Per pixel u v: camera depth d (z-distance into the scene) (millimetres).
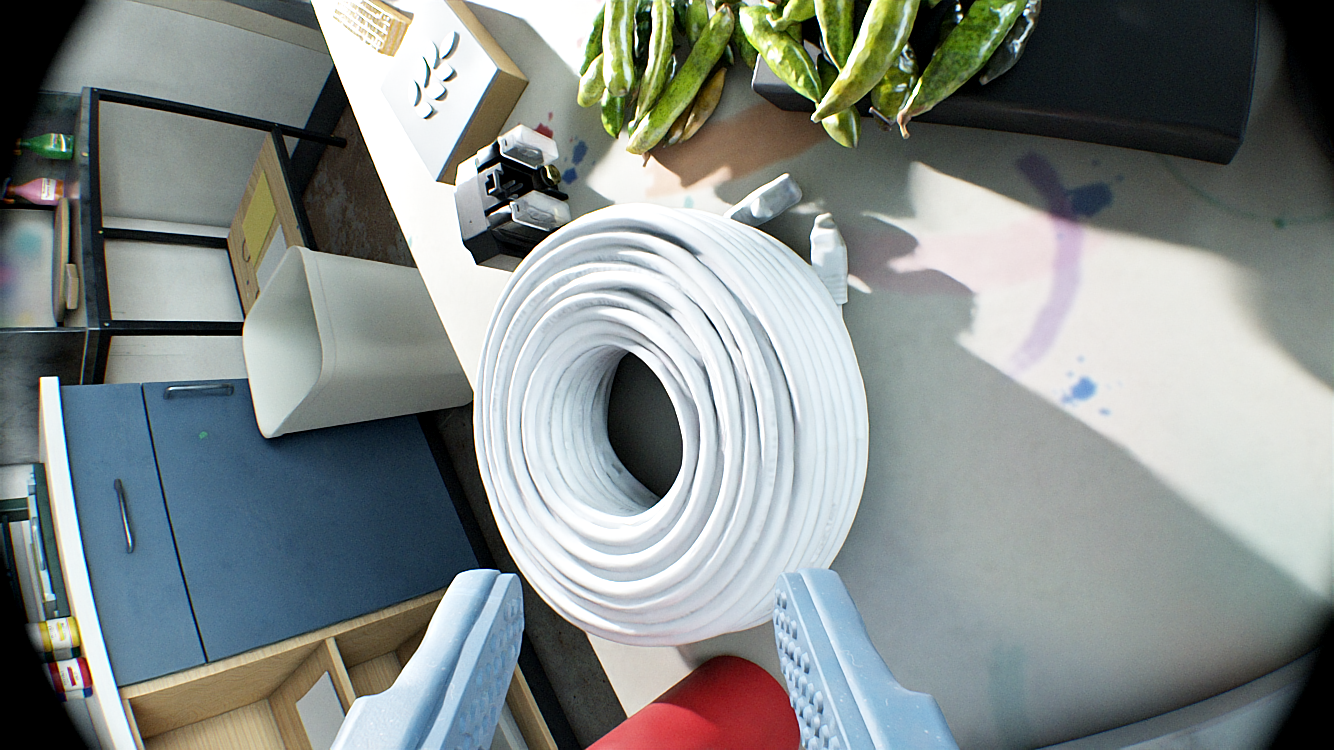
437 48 334
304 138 1869
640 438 285
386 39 365
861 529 224
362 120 429
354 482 1353
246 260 1917
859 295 222
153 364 1663
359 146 1927
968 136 197
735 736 210
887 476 218
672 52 260
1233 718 142
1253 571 153
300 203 1678
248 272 1907
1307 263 143
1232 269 156
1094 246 177
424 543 1384
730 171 251
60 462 919
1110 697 176
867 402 221
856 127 187
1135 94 146
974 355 200
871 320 219
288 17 1625
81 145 1256
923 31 178
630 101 275
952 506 205
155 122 1646
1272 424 151
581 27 298
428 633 90
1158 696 168
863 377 222
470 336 358
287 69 1760
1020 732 192
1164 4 139
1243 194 152
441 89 330
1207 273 160
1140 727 165
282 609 1091
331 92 1907
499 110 324
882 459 219
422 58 341
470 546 1462
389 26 361
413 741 68
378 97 415
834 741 73
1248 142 150
